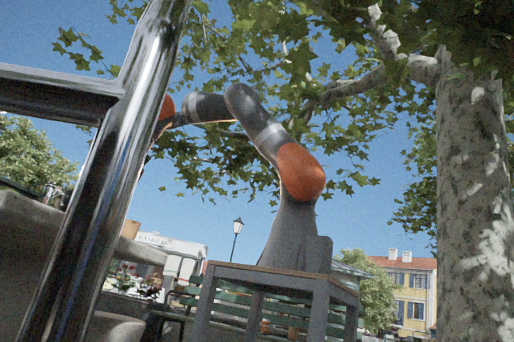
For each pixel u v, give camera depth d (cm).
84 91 21.3
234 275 112.0
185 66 710.6
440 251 243.4
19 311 113.8
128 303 307.2
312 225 123.7
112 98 21.1
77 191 19.3
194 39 747.8
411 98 716.2
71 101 21.4
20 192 292.8
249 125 137.1
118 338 153.5
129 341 157.3
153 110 22.0
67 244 18.1
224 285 321.7
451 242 233.1
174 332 329.5
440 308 229.3
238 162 450.9
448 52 290.7
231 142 431.4
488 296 206.4
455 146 255.2
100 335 151.2
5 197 85.0
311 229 122.3
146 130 21.5
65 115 21.9
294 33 217.3
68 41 412.1
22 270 115.6
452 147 257.5
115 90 21.3
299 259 116.5
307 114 417.1
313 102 384.9
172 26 24.1
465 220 230.4
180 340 305.8
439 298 233.3
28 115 22.9
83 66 419.8
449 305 220.1
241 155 417.1
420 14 201.6
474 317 205.6
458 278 219.9
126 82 21.5
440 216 252.8
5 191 85.8
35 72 22.1
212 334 318.9
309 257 116.1
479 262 215.9
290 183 126.1
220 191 623.8
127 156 20.3
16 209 87.1
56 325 16.9
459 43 209.7
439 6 190.9
